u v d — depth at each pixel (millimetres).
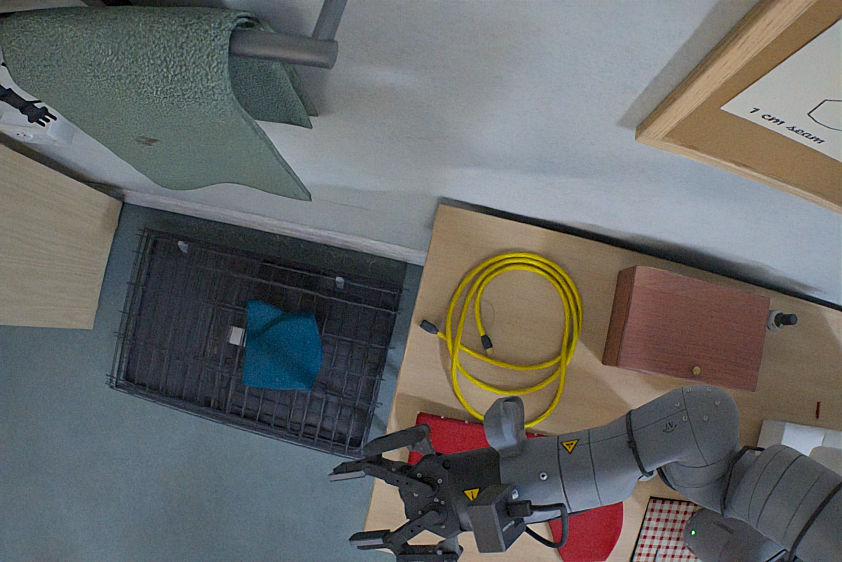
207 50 306
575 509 470
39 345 1630
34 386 1620
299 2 398
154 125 424
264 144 425
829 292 859
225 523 1598
